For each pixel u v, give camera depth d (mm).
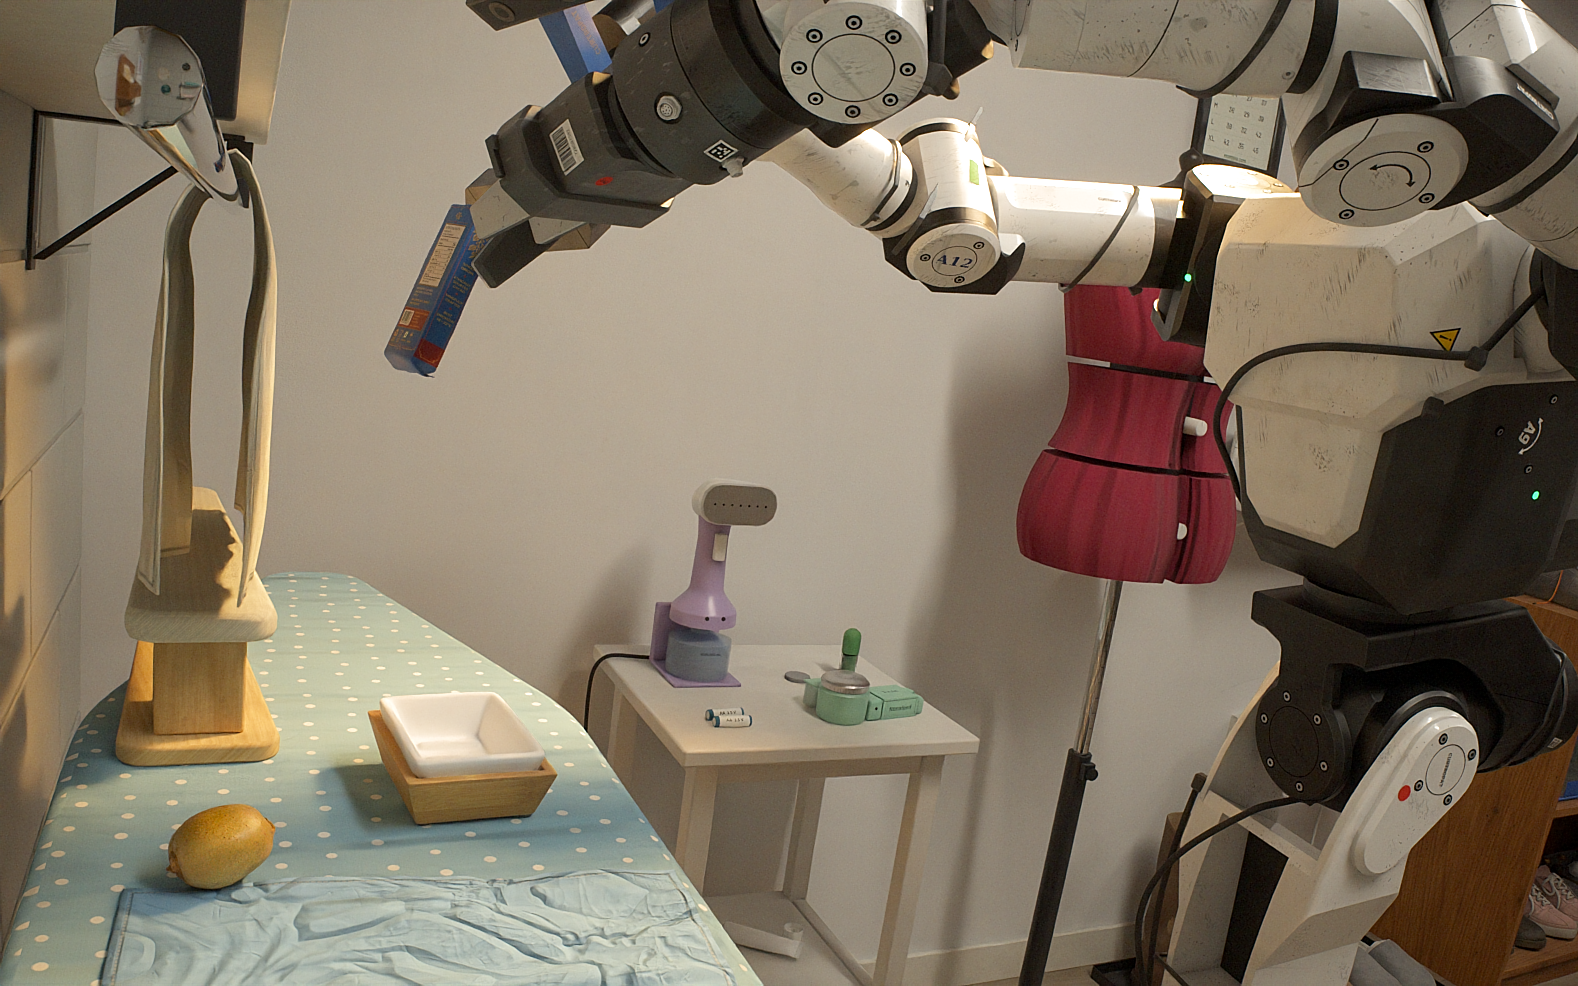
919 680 2058
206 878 608
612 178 611
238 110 823
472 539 1691
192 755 769
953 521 2008
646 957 615
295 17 1441
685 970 605
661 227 1693
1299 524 860
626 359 1719
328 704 911
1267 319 858
